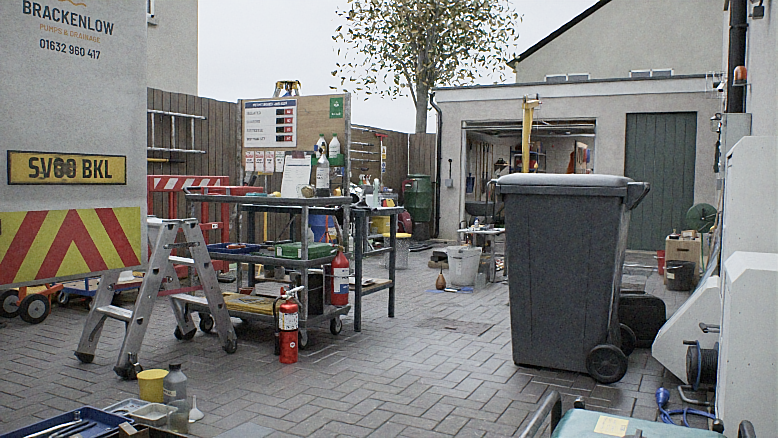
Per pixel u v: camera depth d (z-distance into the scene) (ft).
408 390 9.526
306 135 12.989
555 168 50.371
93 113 8.369
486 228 20.256
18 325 13.014
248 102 13.625
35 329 12.722
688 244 19.518
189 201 12.509
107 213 8.647
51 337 12.116
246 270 21.387
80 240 8.275
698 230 22.727
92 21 8.304
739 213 6.072
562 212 10.141
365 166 30.277
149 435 7.508
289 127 13.153
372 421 8.271
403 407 8.797
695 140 28.458
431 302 16.428
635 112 29.397
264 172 19.513
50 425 7.624
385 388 9.602
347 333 13.000
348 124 12.462
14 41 7.346
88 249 8.393
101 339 12.079
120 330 12.832
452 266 19.197
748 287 4.535
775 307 4.460
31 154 7.572
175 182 17.389
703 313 9.740
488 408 8.809
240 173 13.811
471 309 15.639
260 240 23.329
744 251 6.067
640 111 29.264
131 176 8.996
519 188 10.361
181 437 7.280
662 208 29.324
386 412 8.607
